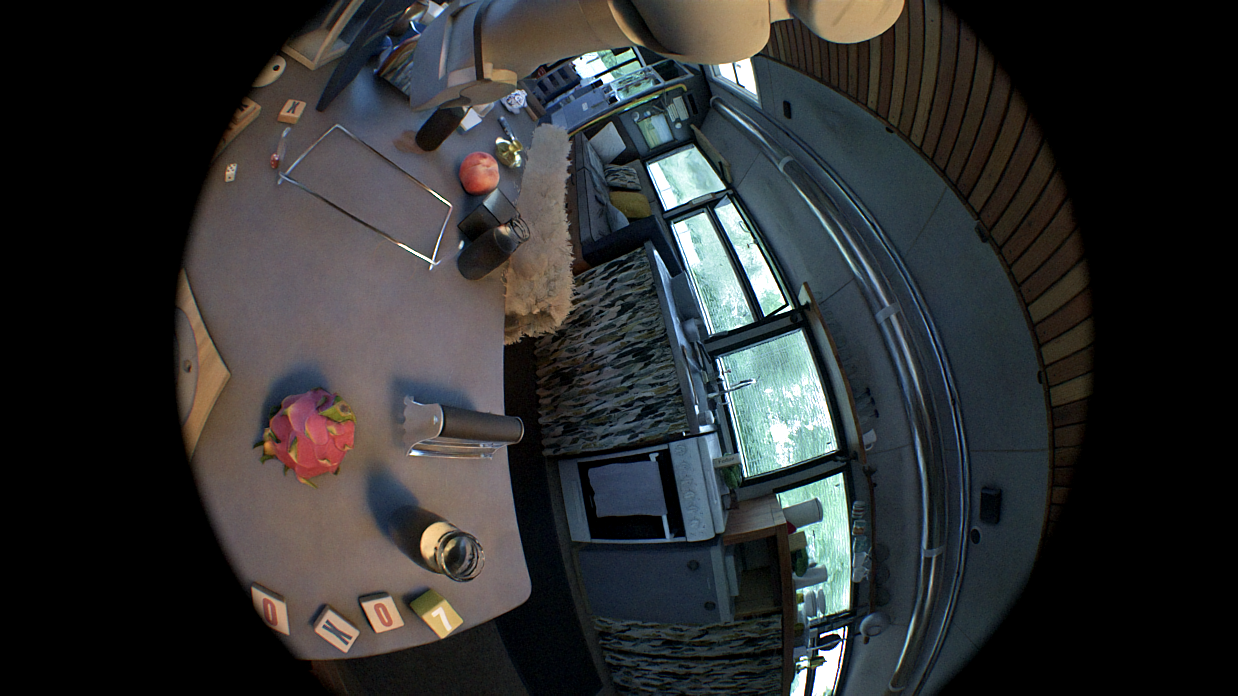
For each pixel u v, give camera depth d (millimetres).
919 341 775
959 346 491
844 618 764
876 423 1086
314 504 84
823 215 1234
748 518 1106
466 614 166
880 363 1084
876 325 1102
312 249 131
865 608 696
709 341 1880
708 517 1014
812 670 605
